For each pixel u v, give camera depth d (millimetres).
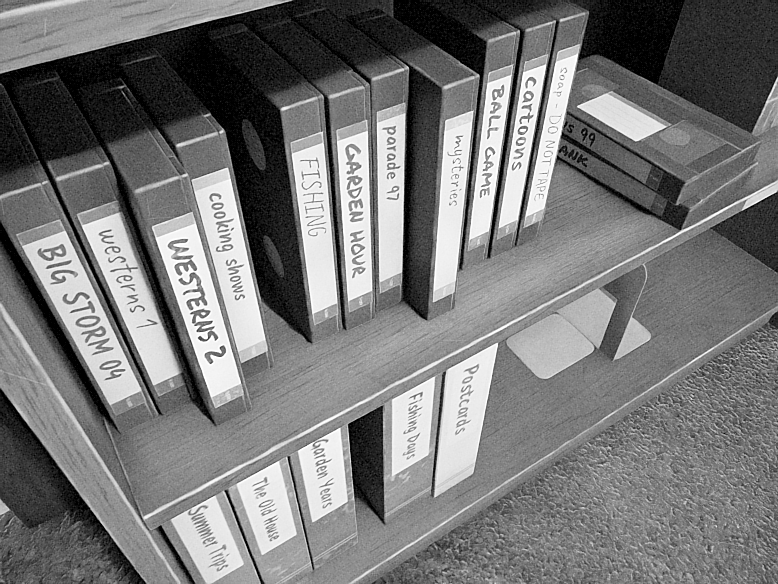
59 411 279
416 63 354
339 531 609
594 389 780
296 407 421
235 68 356
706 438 830
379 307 474
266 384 434
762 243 920
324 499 550
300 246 389
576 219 551
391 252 442
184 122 313
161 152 296
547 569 716
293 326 469
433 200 392
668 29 802
